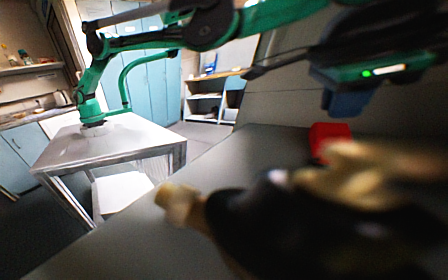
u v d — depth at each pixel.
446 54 0.103
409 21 0.096
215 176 0.195
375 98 0.204
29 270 0.637
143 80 1.317
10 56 0.936
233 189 0.107
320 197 0.052
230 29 0.144
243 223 0.076
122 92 0.469
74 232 0.764
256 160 0.207
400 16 0.097
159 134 0.372
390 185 0.136
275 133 0.261
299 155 0.198
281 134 0.254
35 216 0.932
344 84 0.125
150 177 1.045
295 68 0.247
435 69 0.167
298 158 0.193
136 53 1.170
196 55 1.868
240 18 0.137
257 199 0.068
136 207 0.176
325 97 0.165
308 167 0.176
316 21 0.209
